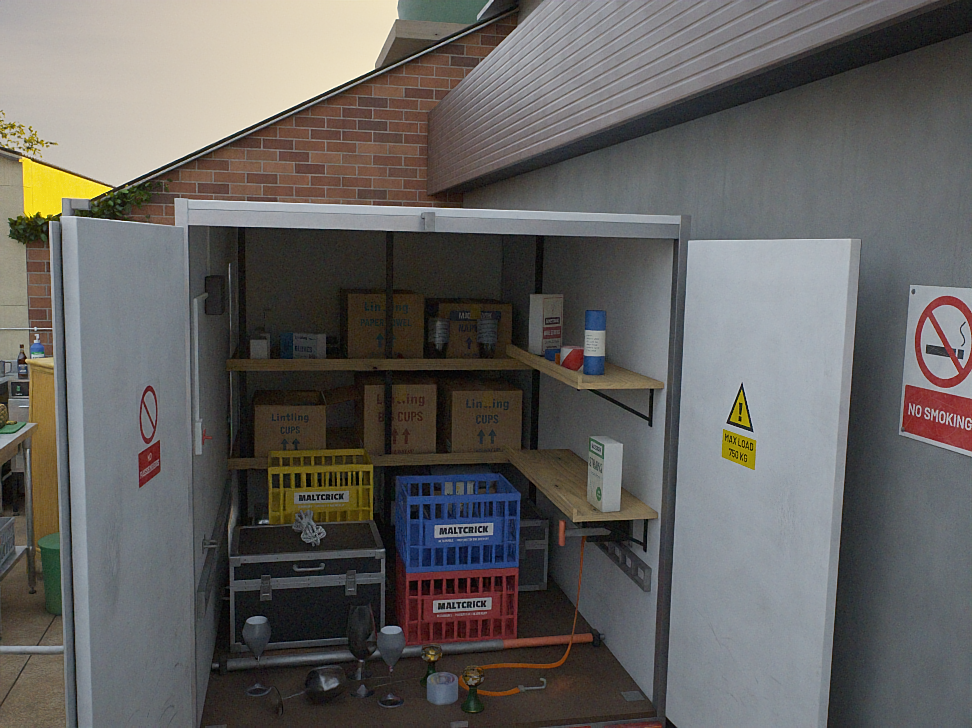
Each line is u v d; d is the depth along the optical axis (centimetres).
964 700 186.5
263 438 396.3
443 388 439.5
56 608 460.6
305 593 319.1
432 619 324.6
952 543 189.7
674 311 269.6
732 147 283.2
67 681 170.9
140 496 201.8
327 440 447.0
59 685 388.3
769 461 225.2
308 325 470.9
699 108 286.5
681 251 266.6
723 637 246.4
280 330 468.3
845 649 226.4
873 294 215.1
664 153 334.5
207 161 679.6
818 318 206.5
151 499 209.7
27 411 617.3
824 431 205.1
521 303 448.8
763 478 227.7
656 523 284.5
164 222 678.6
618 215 261.5
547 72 382.2
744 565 236.3
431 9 886.9
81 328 166.9
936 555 194.5
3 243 657.7
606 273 328.5
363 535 339.1
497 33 712.4
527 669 309.7
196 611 259.5
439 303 421.3
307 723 271.1
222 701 283.1
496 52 475.7
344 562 320.9
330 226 245.2
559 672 308.0
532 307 342.5
